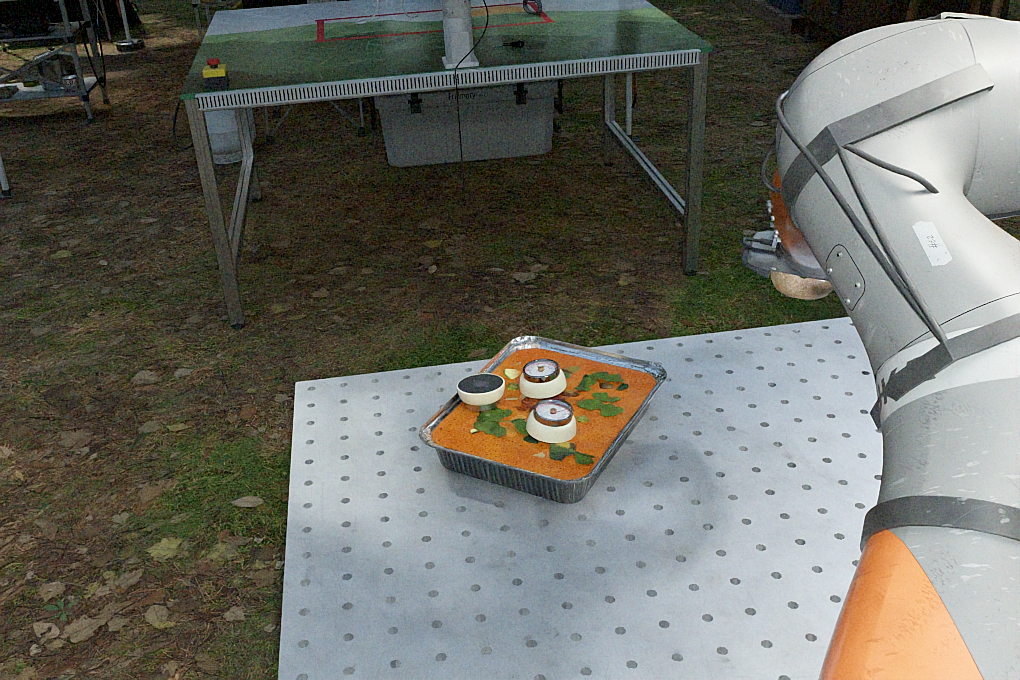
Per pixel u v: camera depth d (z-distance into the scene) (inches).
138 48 294.94
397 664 43.98
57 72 231.48
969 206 24.31
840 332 66.54
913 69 25.32
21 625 93.03
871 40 26.40
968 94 24.65
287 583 48.35
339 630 45.53
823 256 26.27
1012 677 18.94
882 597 20.96
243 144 178.00
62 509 107.80
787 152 26.92
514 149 196.34
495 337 135.46
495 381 57.41
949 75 24.94
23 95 230.90
